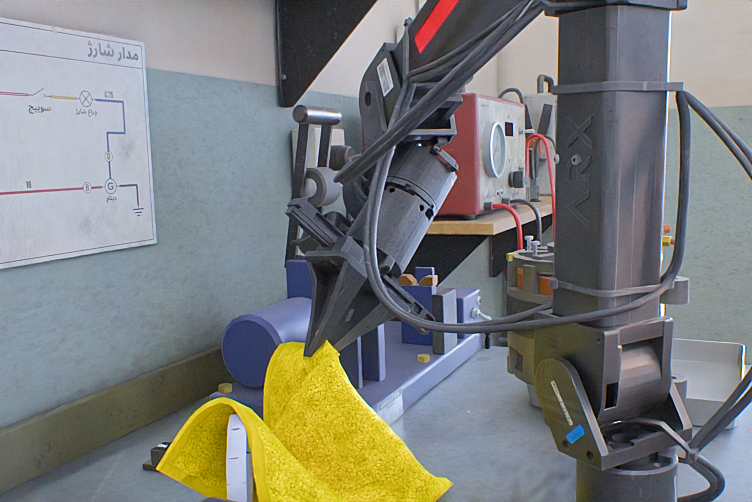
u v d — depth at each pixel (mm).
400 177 607
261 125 958
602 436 454
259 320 738
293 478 497
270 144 978
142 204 755
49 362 658
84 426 674
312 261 597
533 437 681
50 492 594
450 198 1096
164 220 794
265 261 973
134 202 744
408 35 579
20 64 617
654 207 431
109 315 723
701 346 890
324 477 543
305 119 830
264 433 512
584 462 425
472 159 1074
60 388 669
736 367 863
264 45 964
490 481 591
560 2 433
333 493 514
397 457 533
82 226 683
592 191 422
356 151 1209
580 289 436
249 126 934
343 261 561
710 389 792
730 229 1766
